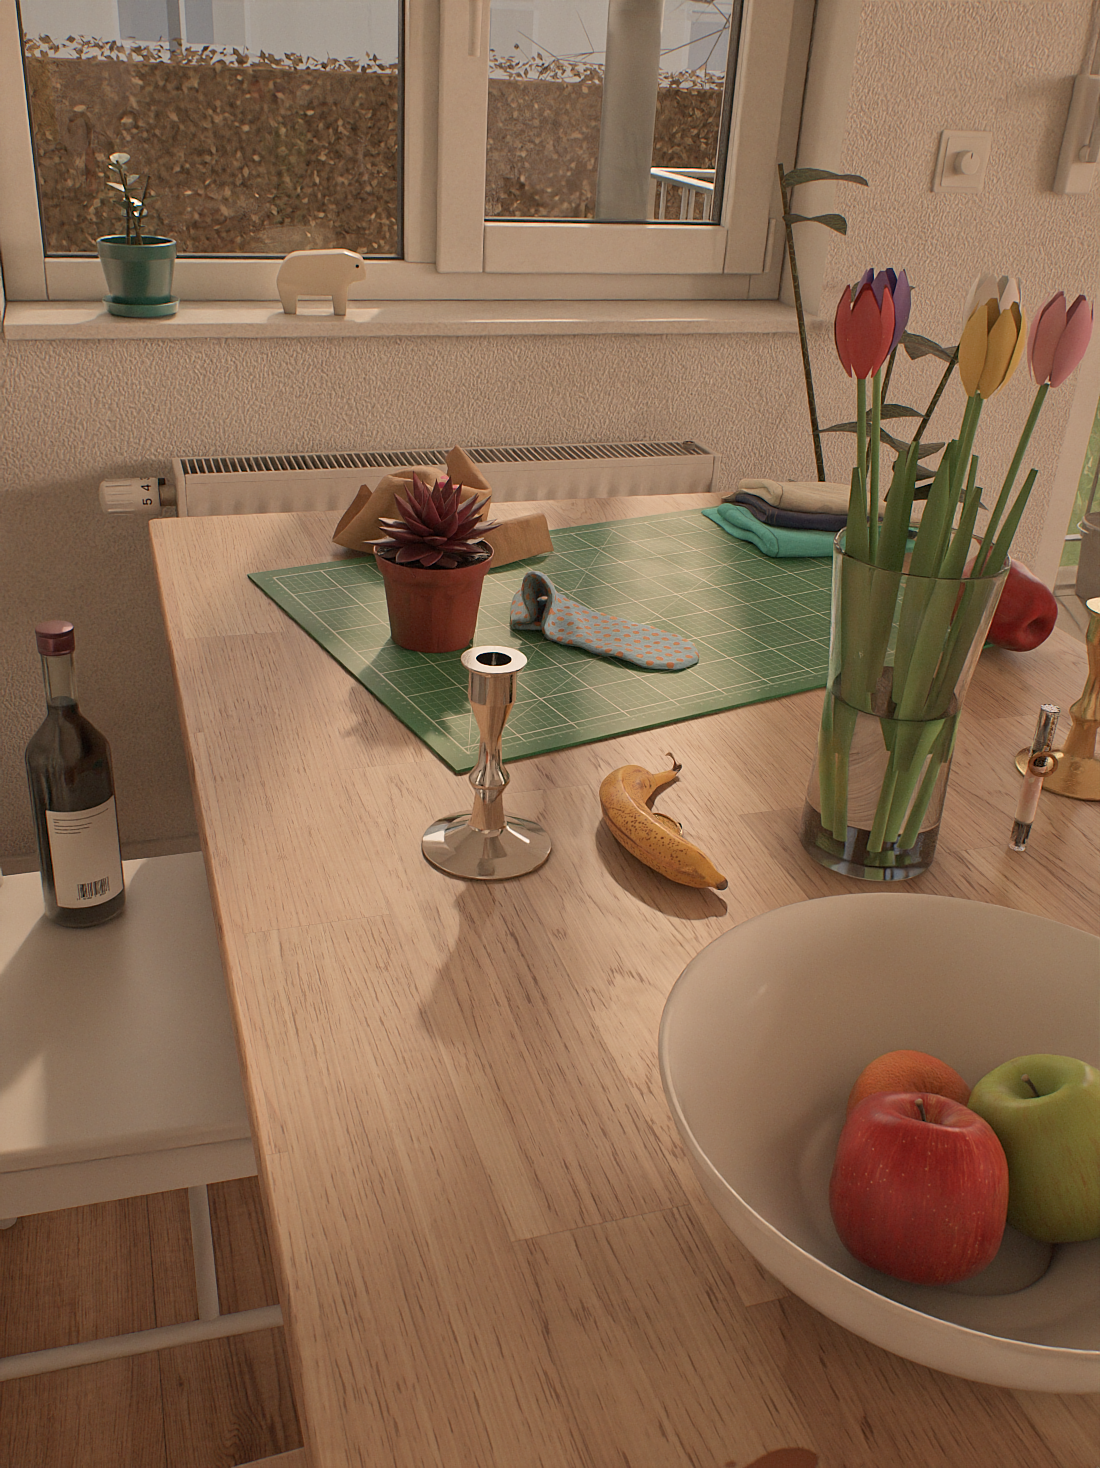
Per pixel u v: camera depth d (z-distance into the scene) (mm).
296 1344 566
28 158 1809
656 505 1628
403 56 1912
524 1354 567
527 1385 554
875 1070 647
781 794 1008
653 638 1236
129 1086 1101
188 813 2175
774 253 2189
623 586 1369
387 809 959
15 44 1746
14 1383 1360
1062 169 2108
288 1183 644
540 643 1229
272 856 897
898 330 823
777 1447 535
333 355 1916
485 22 1885
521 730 1072
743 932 687
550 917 851
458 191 1977
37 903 1321
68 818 1227
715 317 2053
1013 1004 710
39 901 1324
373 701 1113
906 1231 555
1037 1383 486
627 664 1197
